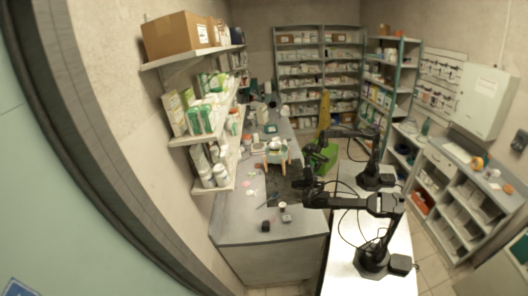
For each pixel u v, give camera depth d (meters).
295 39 2.620
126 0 0.336
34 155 0.185
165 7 0.558
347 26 2.726
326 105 2.964
